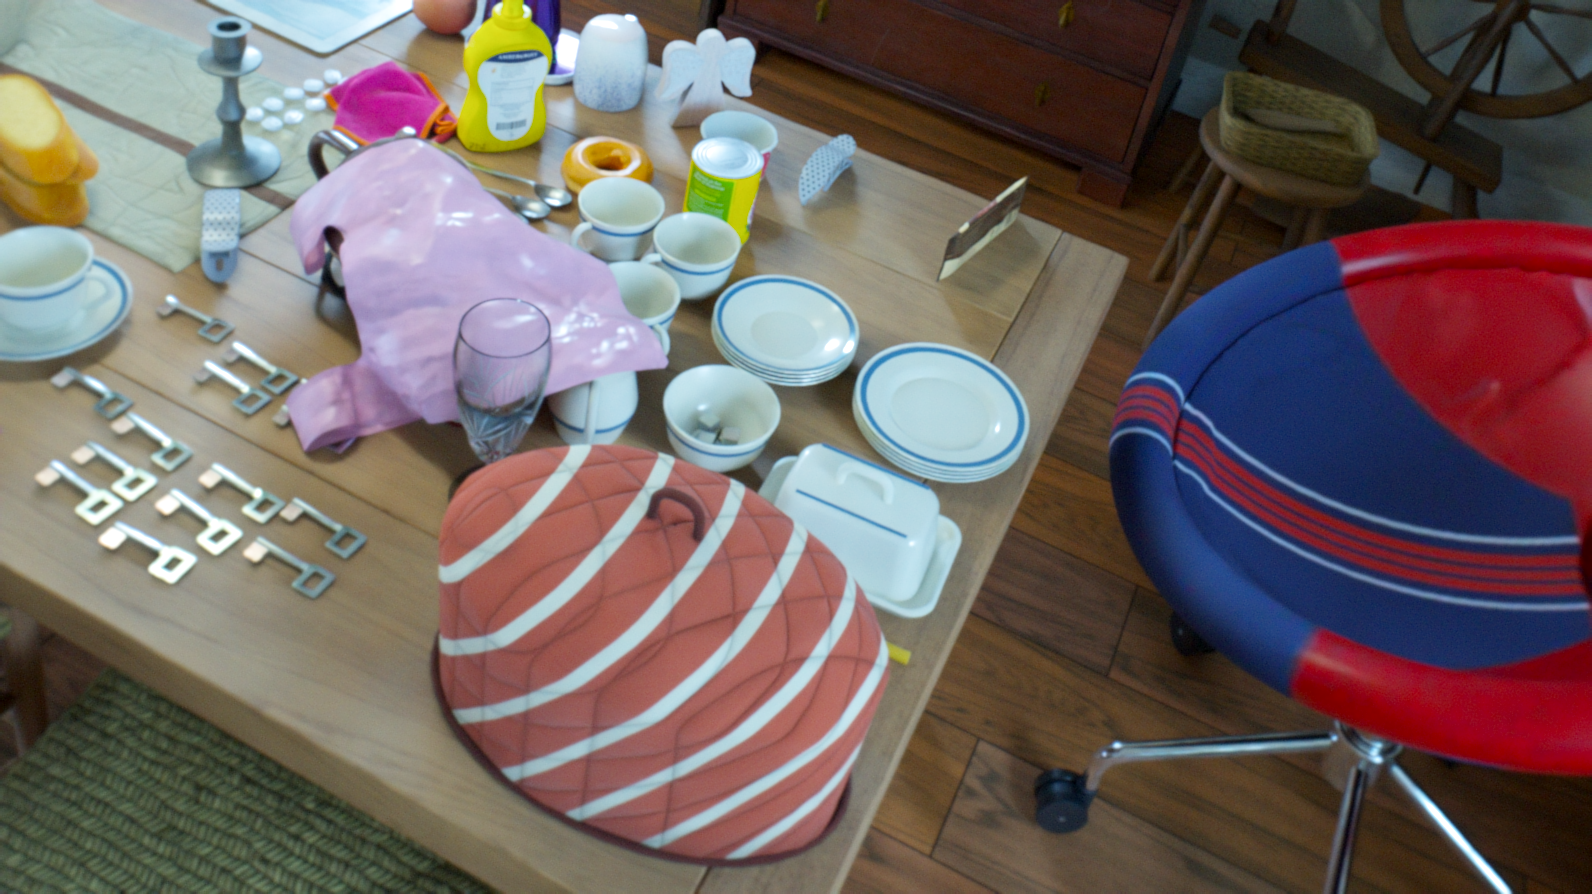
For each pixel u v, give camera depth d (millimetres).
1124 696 2101
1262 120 2692
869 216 1689
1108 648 2169
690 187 1557
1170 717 2085
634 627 930
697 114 1771
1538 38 2982
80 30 1689
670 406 1306
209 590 1103
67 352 1275
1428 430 1808
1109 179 3169
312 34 1773
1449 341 1851
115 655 1078
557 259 1350
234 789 1284
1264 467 1742
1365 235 1909
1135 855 1891
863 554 1209
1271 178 2556
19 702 1457
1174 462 1646
